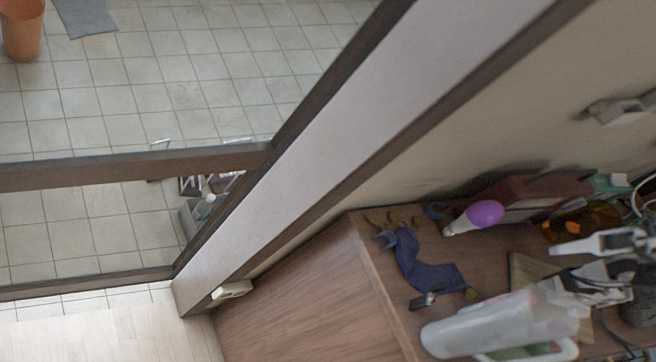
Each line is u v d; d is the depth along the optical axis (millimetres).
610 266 750
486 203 806
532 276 871
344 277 946
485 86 583
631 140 845
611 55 578
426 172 817
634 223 837
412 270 858
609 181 846
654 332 869
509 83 597
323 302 1020
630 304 864
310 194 846
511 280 873
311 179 838
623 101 684
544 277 863
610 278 754
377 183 825
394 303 831
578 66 588
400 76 633
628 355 1140
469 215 826
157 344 1541
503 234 919
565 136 779
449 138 711
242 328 1392
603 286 743
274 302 1206
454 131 693
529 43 517
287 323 1163
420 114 613
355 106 716
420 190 893
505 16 500
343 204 891
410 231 888
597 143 831
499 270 884
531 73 584
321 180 813
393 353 852
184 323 1581
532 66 570
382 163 738
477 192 960
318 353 1062
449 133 696
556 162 882
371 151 699
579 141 808
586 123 746
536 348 756
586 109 701
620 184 841
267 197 979
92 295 1583
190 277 1443
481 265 884
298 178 872
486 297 857
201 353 1546
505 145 770
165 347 1540
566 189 815
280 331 1198
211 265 1287
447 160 785
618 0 485
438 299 844
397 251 861
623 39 551
